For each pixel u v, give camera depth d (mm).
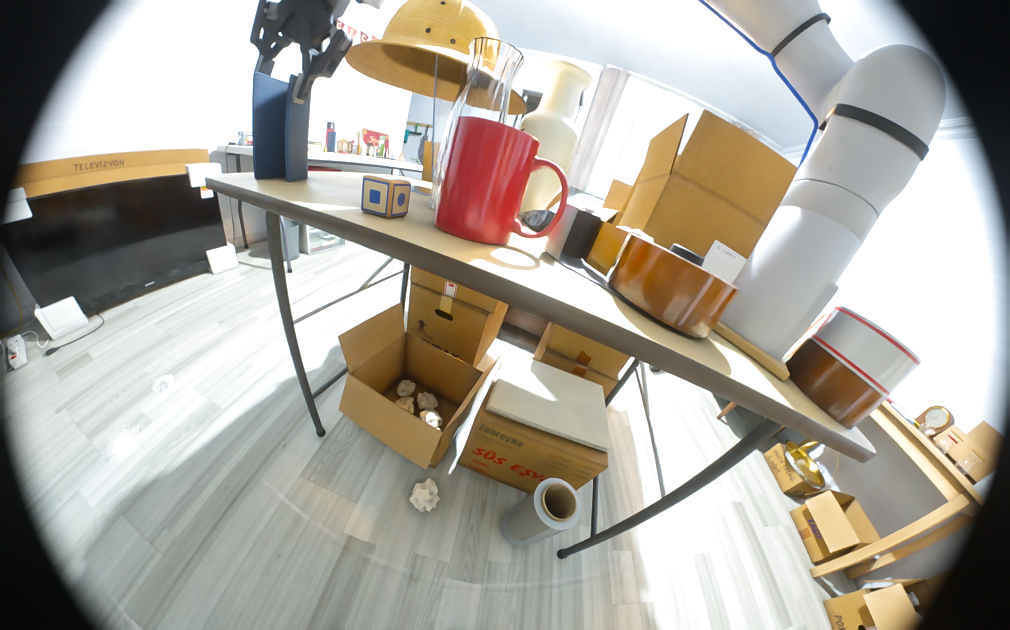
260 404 618
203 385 564
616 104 2161
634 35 1373
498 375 670
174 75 490
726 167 266
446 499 608
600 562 541
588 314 145
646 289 166
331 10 144
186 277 896
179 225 742
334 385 790
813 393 155
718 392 139
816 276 141
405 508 554
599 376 843
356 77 1481
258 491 435
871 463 602
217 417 518
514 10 1498
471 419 866
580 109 2376
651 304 165
